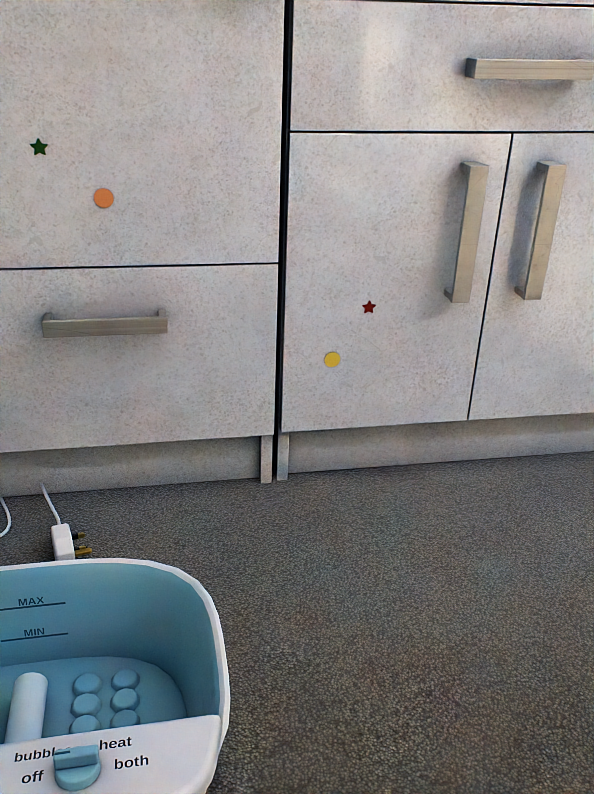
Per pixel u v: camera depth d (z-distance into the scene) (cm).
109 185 96.9
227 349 110.0
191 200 99.6
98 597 85.6
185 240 101.8
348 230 105.9
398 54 96.9
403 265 109.8
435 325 115.1
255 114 96.4
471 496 122.7
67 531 103.4
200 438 115.8
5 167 93.8
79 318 103.9
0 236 97.3
